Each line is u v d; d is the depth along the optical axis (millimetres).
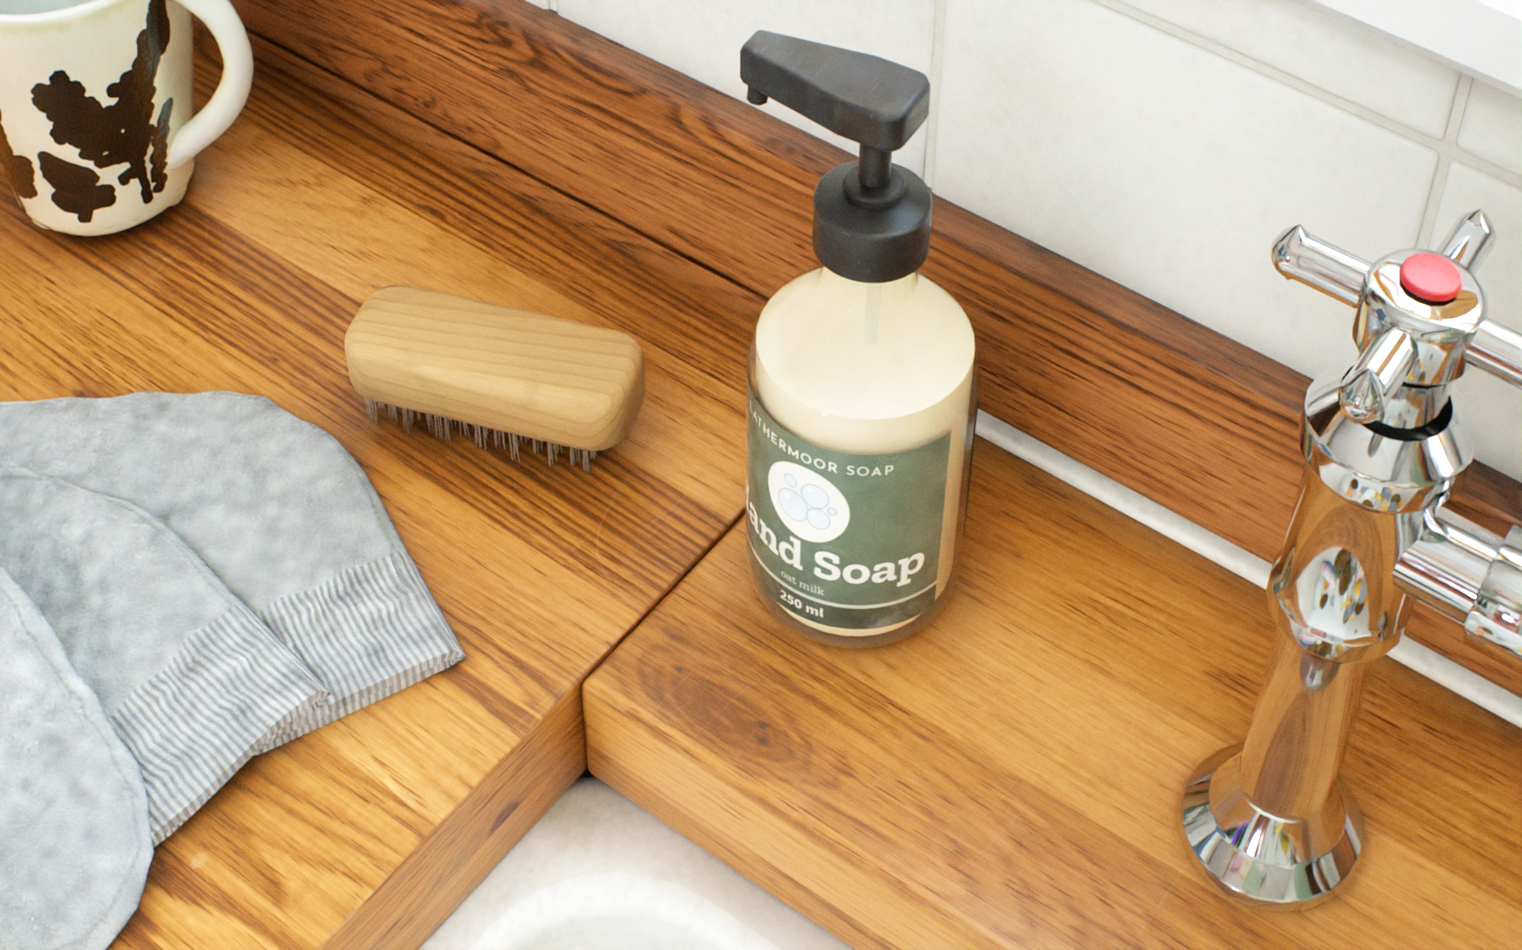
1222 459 595
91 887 527
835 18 613
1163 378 592
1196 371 582
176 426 646
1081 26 557
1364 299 429
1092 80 565
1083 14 554
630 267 711
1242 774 537
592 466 647
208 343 684
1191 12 531
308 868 545
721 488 641
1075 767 571
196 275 707
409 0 714
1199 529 626
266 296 700
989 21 576
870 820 558
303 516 621
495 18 691
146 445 640
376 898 543
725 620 605
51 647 563
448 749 572
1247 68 532
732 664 594
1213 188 559
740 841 581
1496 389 536
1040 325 611
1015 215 611
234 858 546
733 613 607
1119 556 624
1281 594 486
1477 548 455
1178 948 531
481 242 720
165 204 719
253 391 668
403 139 760
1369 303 427
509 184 737
